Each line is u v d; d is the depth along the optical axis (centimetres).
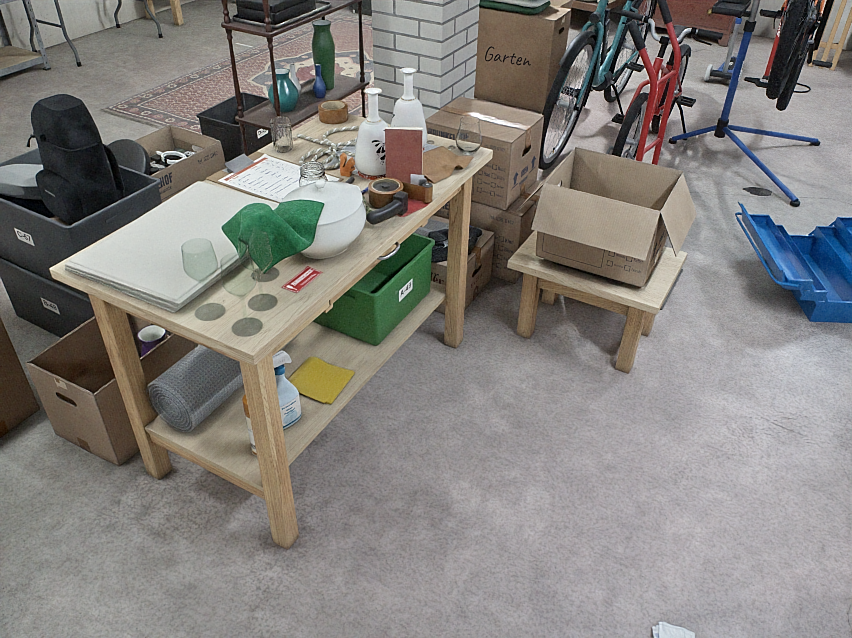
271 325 165.9
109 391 219.9
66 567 206.1
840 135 451.8
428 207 211.4
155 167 319.4
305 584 203.3
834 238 333.8
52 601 197.9
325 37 334.9
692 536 218.1
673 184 261.2
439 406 259.3
